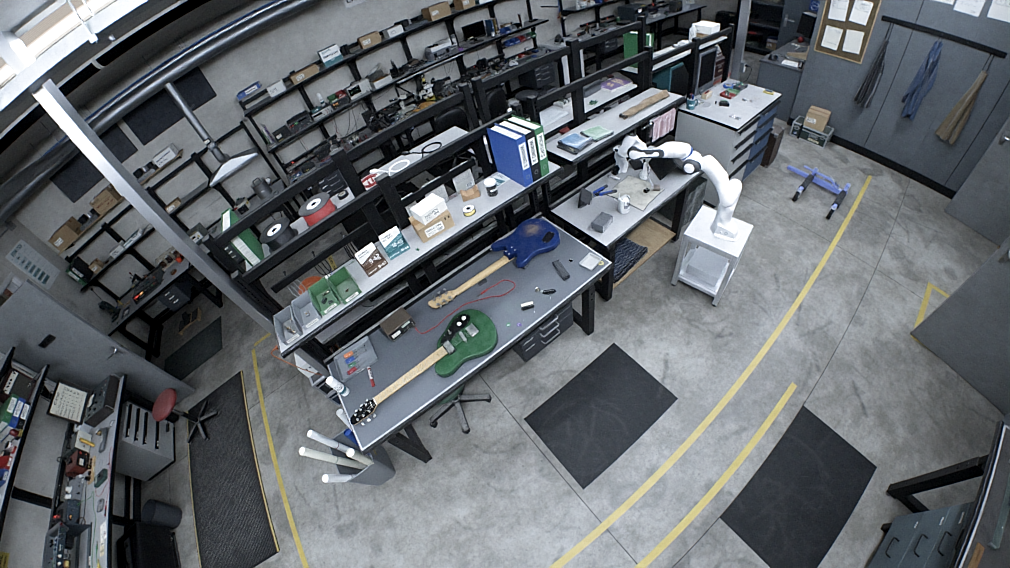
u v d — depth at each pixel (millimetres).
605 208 2364
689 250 2740
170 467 2679
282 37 3405
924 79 2045
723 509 1660
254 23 2707
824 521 1407
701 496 1746
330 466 2425
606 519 1821
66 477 1872
